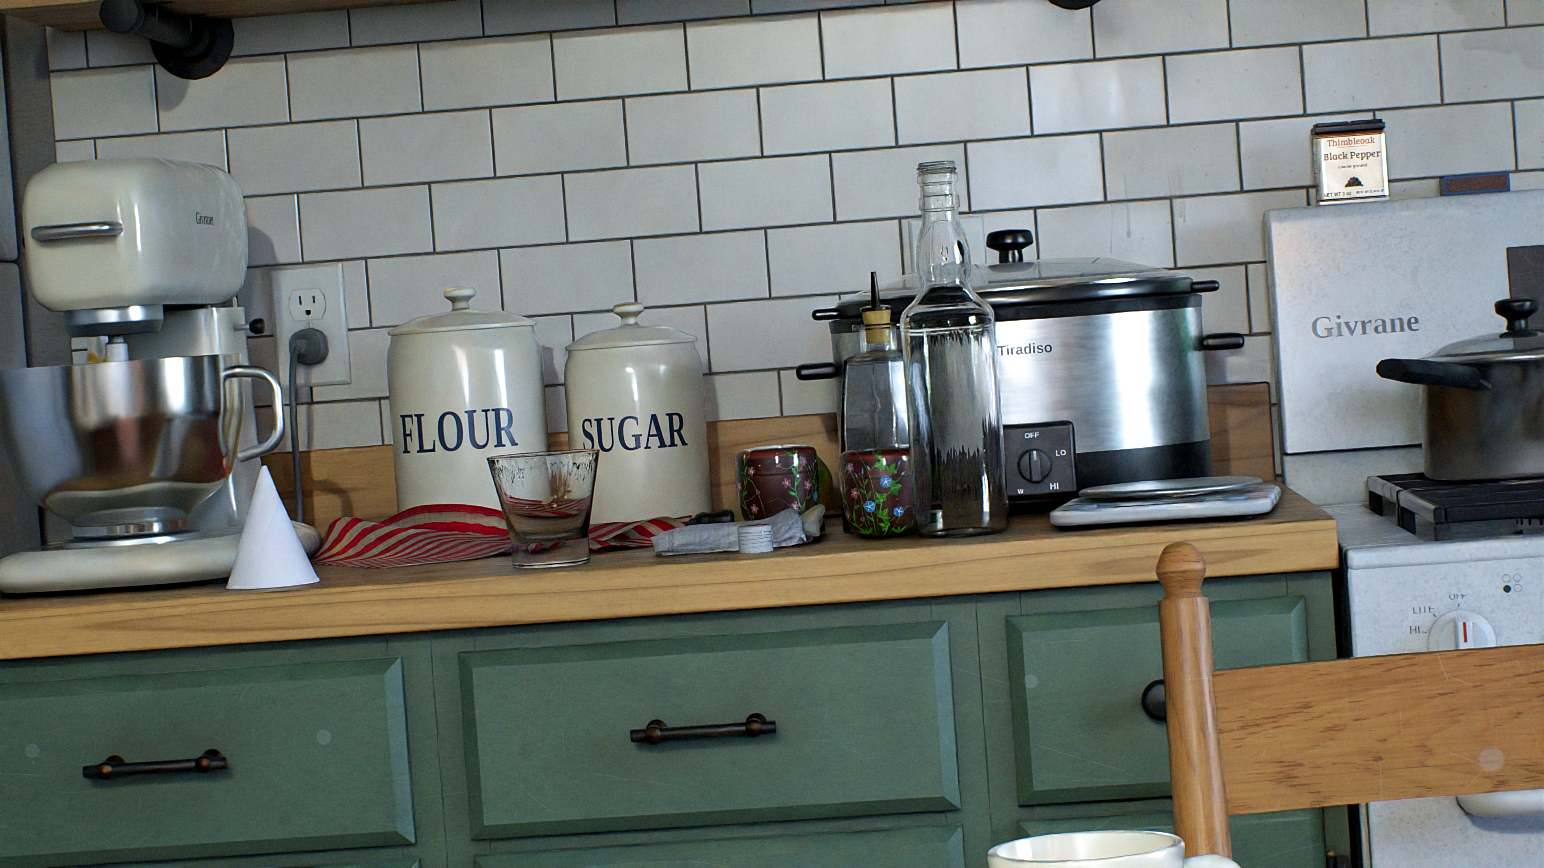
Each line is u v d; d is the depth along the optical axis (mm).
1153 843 1541
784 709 2719
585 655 2730
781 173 3329
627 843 2751
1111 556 2687
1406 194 3291
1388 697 1866
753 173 3331
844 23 3319
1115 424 2987
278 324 3360
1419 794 1868
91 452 2853
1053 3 3301
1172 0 3298
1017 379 2977
